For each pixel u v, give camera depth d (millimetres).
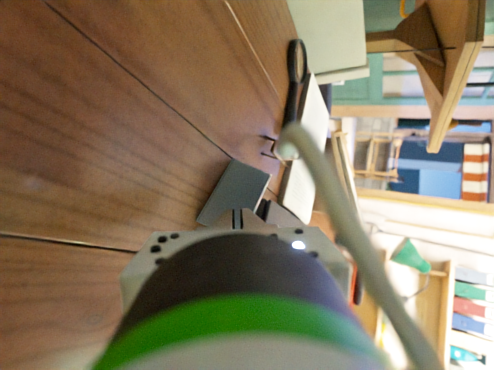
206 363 52
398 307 64
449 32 717
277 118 505
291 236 191
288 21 500
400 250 1328
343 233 69
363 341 69
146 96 245
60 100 184
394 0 2883
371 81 2624
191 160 308
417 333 63
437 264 2305
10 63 159
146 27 237
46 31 173
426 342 63
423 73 817
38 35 169
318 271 108
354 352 61
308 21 603
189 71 289
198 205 328
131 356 60
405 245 1219
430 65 801
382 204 2615
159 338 62
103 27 204
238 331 59
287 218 544
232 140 378
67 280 202
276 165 527
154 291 92
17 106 164
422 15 845
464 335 1902
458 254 2273
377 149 5461
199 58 300
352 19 587
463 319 1931
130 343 65
